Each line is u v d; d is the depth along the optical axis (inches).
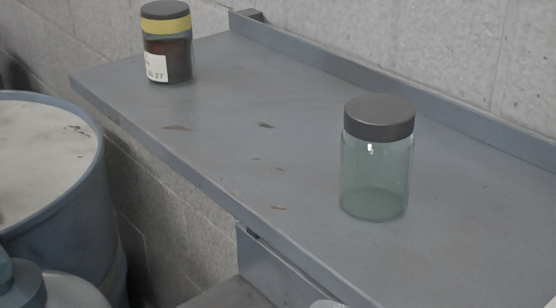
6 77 76.64
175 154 21.18
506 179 19.64
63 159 44.40
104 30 48.03
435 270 15.99
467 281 15.63
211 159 20.79
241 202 18.68
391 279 15.71
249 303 38.37
